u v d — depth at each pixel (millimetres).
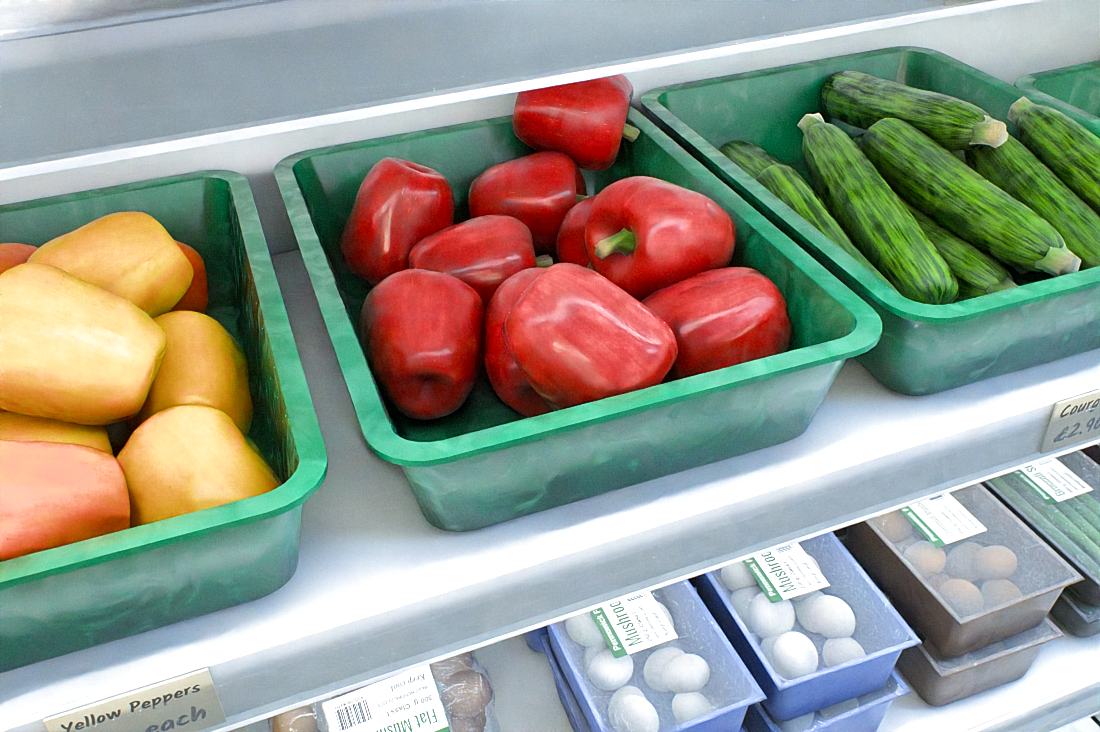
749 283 614
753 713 844
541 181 765
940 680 858
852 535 934
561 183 765
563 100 769
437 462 493
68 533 471
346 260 745
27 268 528
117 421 551
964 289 713
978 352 633
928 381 637
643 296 641
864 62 928
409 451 497
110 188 753
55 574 443
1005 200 701
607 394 535
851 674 788
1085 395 646
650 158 798
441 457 493
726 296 605
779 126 924
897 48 943
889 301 593
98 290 544
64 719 478
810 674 764
